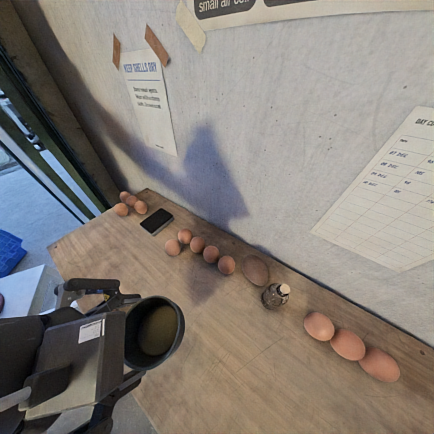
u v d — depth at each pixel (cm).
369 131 15.6
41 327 9.9
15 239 115.6
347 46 13.1
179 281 35.0
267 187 28.0
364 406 21.1
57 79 54.3
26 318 10.1
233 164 29.5
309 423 20.2
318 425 20.0
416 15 10.1
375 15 11.2
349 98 15.0
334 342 24.1
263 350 26.2
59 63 46.1
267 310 30.7
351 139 16.9
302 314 30.1
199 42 19.8
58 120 63.5
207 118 26.7
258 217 34.5
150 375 23.9
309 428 19.8
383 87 13.3
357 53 13.0
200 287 34.0
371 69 13.1
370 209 19.8
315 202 24.2
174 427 20.0
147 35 23.2
